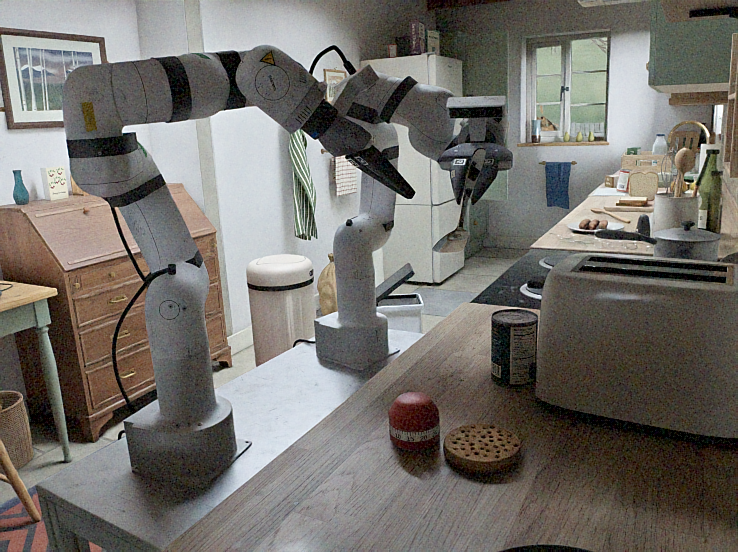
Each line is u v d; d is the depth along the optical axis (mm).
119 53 3096
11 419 2341
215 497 781
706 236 1398
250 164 3581
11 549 1891
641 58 5140
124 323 2692
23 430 2397
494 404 820
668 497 597
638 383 705
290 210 3979
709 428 674
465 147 953
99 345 2579
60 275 2413
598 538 545
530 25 5507
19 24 2604
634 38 5128
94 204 2712
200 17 3116
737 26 1743
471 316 1193
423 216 4692
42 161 2766
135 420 842
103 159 725
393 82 1062
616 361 713
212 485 808
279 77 738
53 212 2523
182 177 3287
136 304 2743
